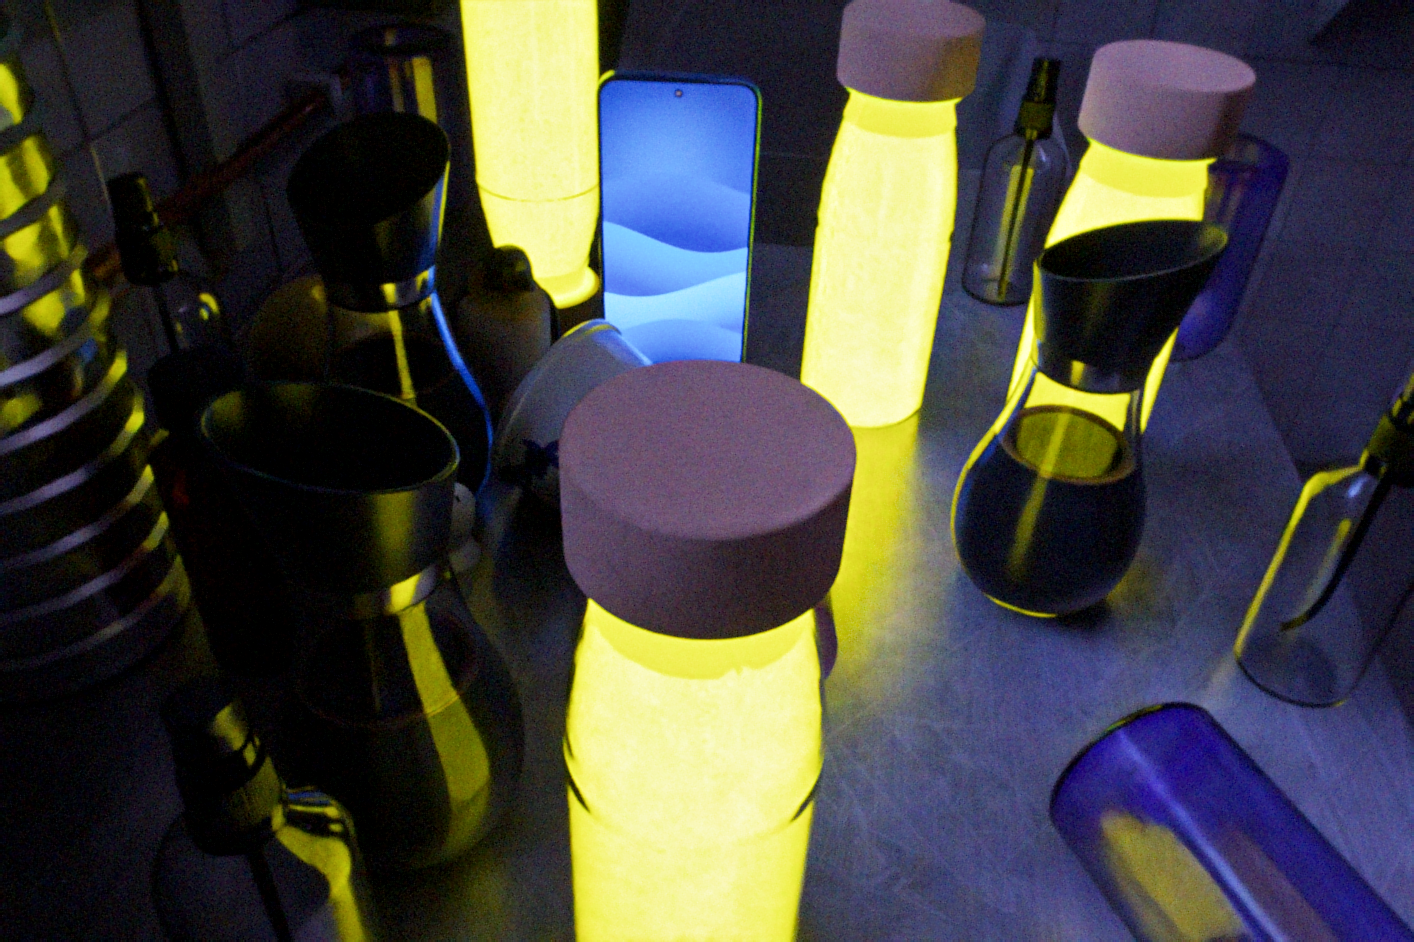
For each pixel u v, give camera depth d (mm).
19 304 336
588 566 220
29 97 338
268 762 251
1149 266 419
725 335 580
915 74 459
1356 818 394
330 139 438
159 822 374
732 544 203
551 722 414
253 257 745
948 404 594
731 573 207
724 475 214
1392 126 1832
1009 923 357
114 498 394
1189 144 421
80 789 383
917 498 529
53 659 399
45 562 381
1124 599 479
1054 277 389
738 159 523
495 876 363
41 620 390
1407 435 371
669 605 213
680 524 202
